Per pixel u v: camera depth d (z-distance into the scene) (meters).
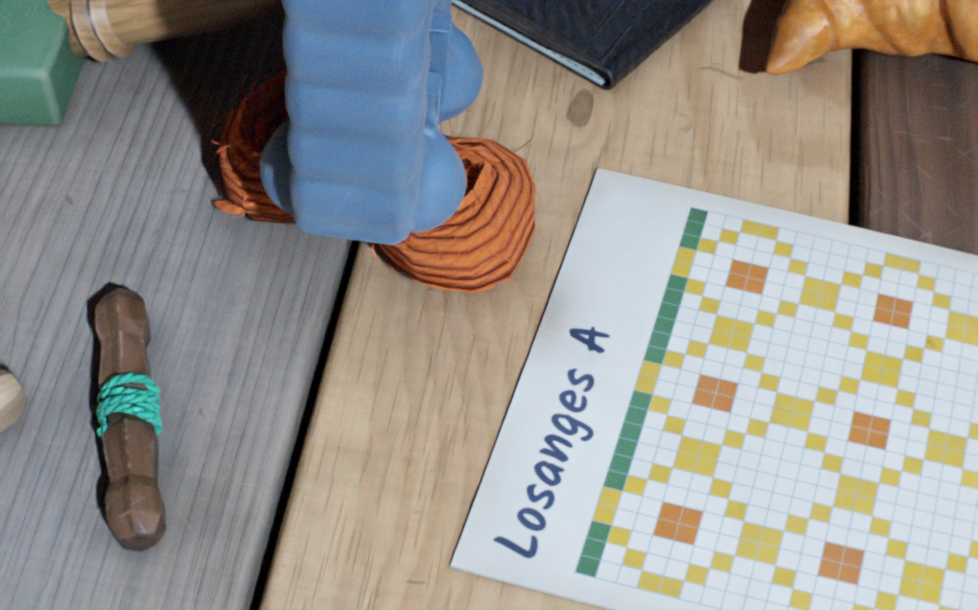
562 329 0.475
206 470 0.448
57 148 0.525
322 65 0.379
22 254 0.497
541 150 0.521
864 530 0.432
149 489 0.428
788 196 0.508
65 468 0.448
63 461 0.450
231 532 0.435
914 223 0.501
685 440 0.451
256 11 0.512
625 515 0.436
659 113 0.531
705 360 0.468
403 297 0.485
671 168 0.516
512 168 0.479
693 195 0.507
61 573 0.427
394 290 0.486
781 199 0.508
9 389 0.450
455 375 0.467
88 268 0.493
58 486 0.444
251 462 0.449
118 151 0.524
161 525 0.428
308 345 0.475
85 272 0.492
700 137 0.525
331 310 0.492
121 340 0.458
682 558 0.428
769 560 0.427
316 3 0.360
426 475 0.446
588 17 0.541
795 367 0.466
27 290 0.488
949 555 0.426
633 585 0.423
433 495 0.442
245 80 0.543
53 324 0.480
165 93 0.540
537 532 0.433
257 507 0.441
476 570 0.426
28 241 0.500
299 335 0.476
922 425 0.453
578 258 0.492
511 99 0.536
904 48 0.536
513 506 0.438
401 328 0.478
